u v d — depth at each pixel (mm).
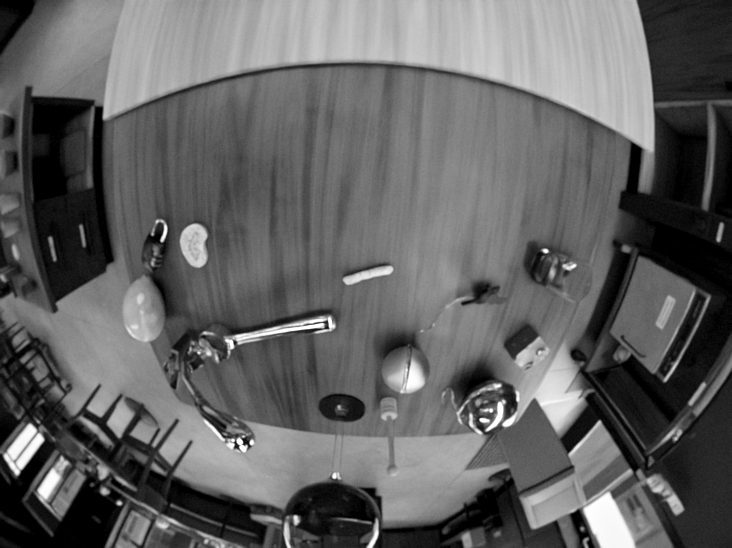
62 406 2282
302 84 177
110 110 153
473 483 2006
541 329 275
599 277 1061
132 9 96
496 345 282
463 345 281
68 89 541
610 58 128
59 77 470
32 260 438
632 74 129
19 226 366
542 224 224
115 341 1277
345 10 138
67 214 609
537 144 192
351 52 158
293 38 149
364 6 137
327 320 251
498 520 1697
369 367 292
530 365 263
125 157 188
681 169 641
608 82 142
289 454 1665
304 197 218
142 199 210
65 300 1157
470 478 1930
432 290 253
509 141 194
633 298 829
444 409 327
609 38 115
